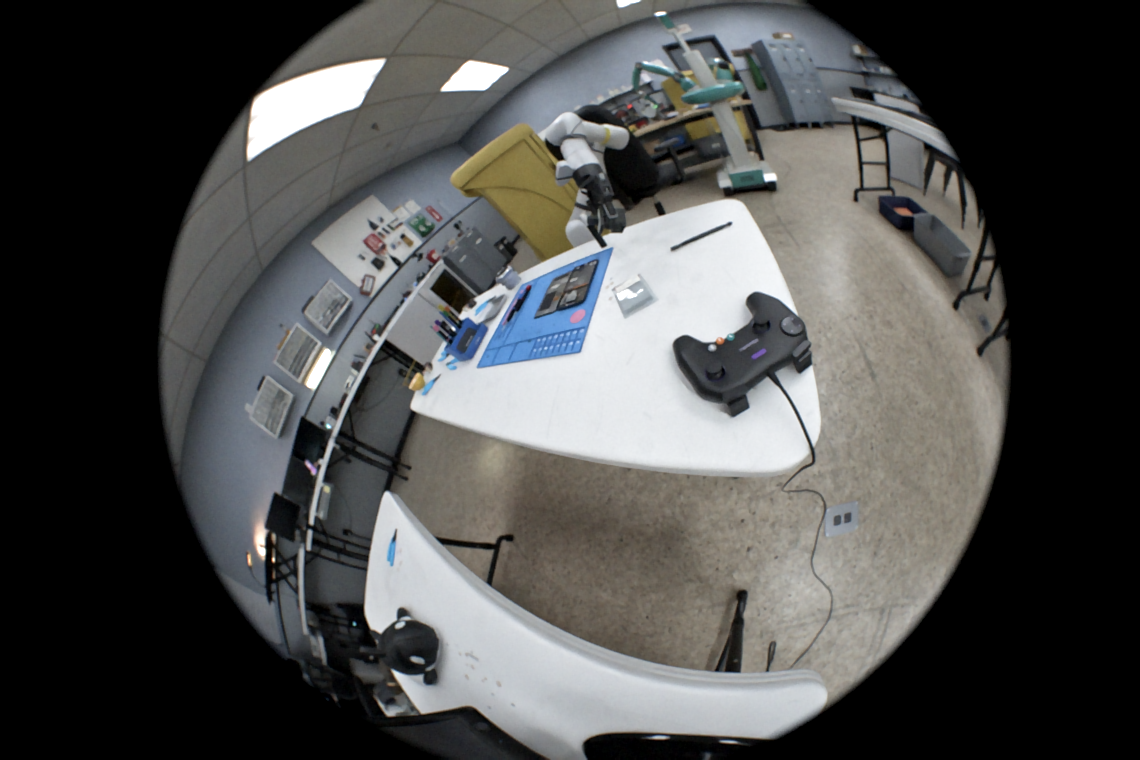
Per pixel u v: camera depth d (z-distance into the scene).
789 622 0.221
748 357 0.209
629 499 0.789
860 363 0.498
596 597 0.598
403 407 2.404
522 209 1.522
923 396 0.242
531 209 1.546
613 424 0.300
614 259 0.535
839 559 0.254
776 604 0.294
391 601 0.285
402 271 2.557
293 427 1.179
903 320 0.379
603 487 0.872
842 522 0.318
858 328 0.544
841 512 0.338
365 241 2.018
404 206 2.530
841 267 0.679
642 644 0.403
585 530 0.796
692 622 0.395
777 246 0.983
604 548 0.715
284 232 0.909
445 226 3.176
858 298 0.576
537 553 0.822
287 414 1.130
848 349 0.553
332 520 1.234
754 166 1.175
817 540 0.345
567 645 0.150
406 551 0.368
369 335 2.005
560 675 0.111
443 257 2.650
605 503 0.827
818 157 1.086
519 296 0.686
